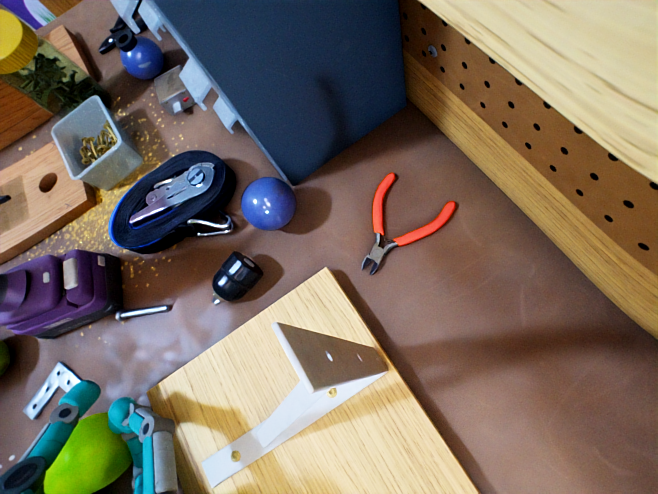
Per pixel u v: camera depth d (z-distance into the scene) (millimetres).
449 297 365
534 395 322
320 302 376
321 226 423
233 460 346
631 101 51
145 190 462
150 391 395
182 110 515
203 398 378
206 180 430
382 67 366
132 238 449
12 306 396
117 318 441
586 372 318
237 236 447
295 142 385
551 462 306
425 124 429
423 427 320
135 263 473
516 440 316
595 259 308
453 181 399
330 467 329
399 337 365
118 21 621
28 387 458
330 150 430
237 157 484
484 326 349
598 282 326
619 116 54
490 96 288
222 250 447
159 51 541
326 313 371
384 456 321
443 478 305
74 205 507
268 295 414
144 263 470
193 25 239
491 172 376
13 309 399
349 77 353
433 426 319
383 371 297
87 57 633
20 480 294
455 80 318
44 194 529
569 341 328
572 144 241
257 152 478
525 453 311
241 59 277
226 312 421
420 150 420
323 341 166
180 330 429
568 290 340
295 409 247
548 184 301
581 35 51
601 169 233
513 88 258
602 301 330
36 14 1830
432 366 350
